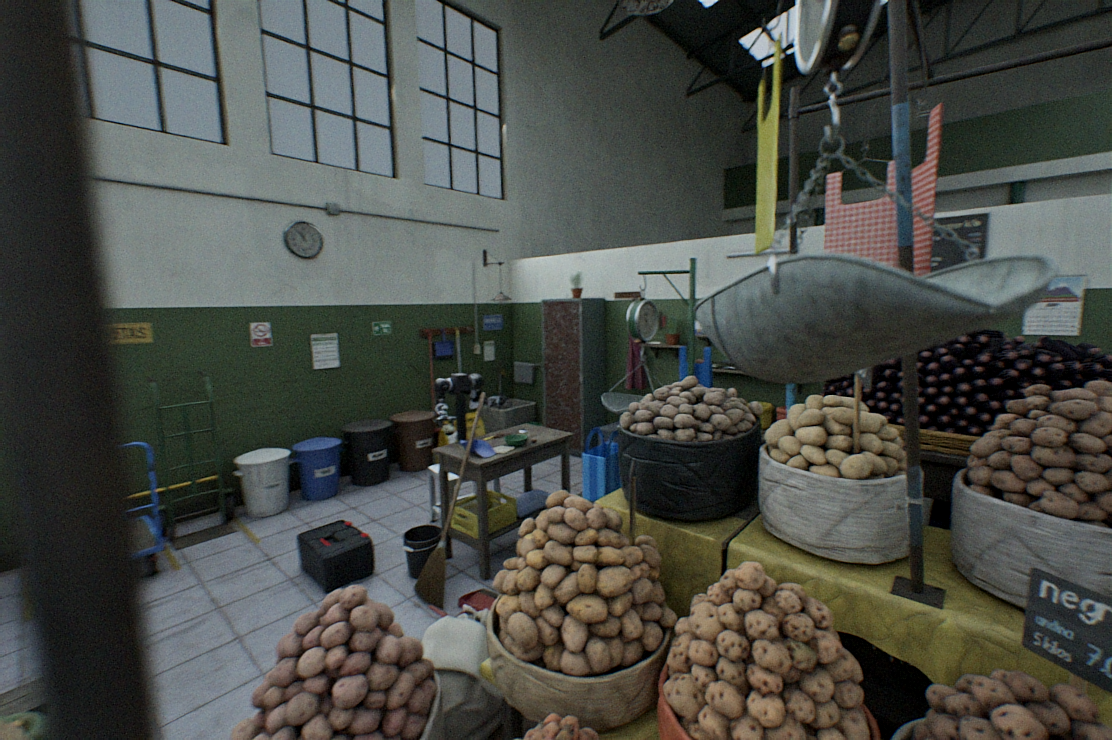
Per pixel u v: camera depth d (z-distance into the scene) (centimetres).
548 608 149.9
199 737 201.8
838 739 109.9
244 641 259.8
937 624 130.8
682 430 182.4
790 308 67.4
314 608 287.3
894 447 153.3
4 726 152.0
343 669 137.0
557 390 569.3
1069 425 125.2
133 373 378.7
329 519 408.4
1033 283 62.6
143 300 380.3
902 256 118.4
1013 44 915.4
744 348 82.1
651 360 529.3
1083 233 306.8
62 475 16.1
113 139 361.3
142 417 384.6
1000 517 130.3
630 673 142.9
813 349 70.9
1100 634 97.5
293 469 472.3
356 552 312.4
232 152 417.6
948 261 351.7
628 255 535.2
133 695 18.3
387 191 525.4
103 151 357.8
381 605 163.0
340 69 489.4
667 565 186.7
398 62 524.9
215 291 415.1
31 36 14.8
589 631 155.2
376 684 138.5
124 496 17.8
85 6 352.6
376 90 518.6
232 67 413.5
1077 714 94.2
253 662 244.2
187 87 399.4
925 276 80.2
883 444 154.8
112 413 17.3
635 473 191.2
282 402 460.8
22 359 15.4
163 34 385.9
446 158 589.4
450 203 586.6
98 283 16.7
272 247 445.5
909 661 135.6
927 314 55.7
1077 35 860.9
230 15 410.0
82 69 16.3
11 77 14.5
